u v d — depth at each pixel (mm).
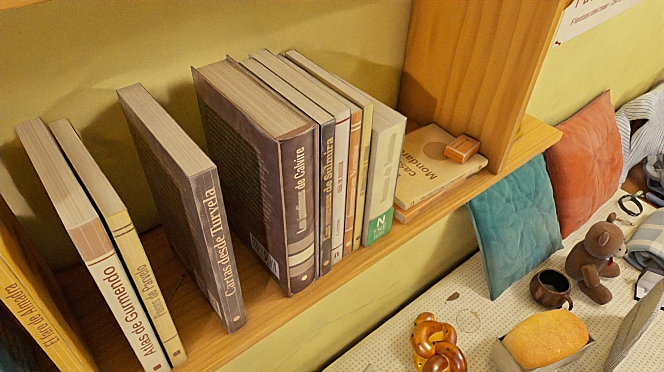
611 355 1244
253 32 597
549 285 1436
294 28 635
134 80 532
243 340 542
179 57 551
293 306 577
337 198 540
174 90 571
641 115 1768
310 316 1163
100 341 539
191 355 528
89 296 583
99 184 378
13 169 502
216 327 554
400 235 665
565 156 1457
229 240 451
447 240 1491
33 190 529
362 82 789
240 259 629
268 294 589
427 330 1252
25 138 409
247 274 611
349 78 763
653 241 1462
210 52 574
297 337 1182
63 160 389
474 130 763
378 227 636
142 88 473
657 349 1302
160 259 627
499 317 1364
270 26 609
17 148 493
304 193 481
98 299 580
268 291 592
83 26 468
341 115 461
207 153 660
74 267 615
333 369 1253
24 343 501
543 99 1344
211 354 529
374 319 1467
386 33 759
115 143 561
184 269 615
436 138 786
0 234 349
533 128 863
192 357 526
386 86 838
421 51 783
